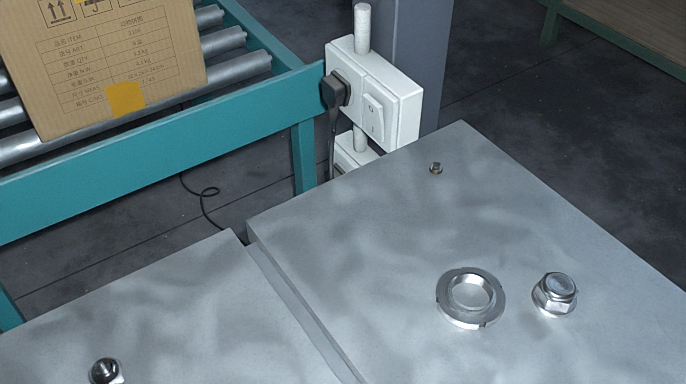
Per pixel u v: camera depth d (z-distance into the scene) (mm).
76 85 827
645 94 1958
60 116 841
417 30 723
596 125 1849
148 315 512
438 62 781
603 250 560
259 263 566
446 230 578
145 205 1620
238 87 1993
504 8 2351
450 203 602
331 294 526
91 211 1605
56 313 514
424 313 513
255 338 496
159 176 871
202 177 1695
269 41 1048
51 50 780
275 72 1052
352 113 781
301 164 1117
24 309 1391
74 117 854
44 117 829
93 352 488
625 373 473
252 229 579
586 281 535
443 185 620
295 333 499
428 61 769
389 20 703
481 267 546
